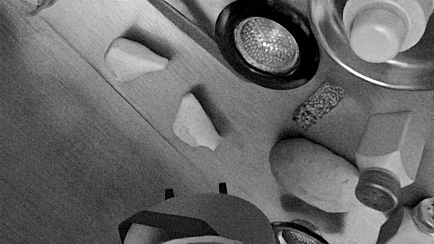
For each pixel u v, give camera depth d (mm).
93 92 695
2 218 580
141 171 711
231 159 708
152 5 536
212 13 529
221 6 516
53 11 654
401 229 574
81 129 670
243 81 573
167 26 575
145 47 606
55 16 660
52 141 641
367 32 174
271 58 515
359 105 525
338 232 715
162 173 732
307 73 481
